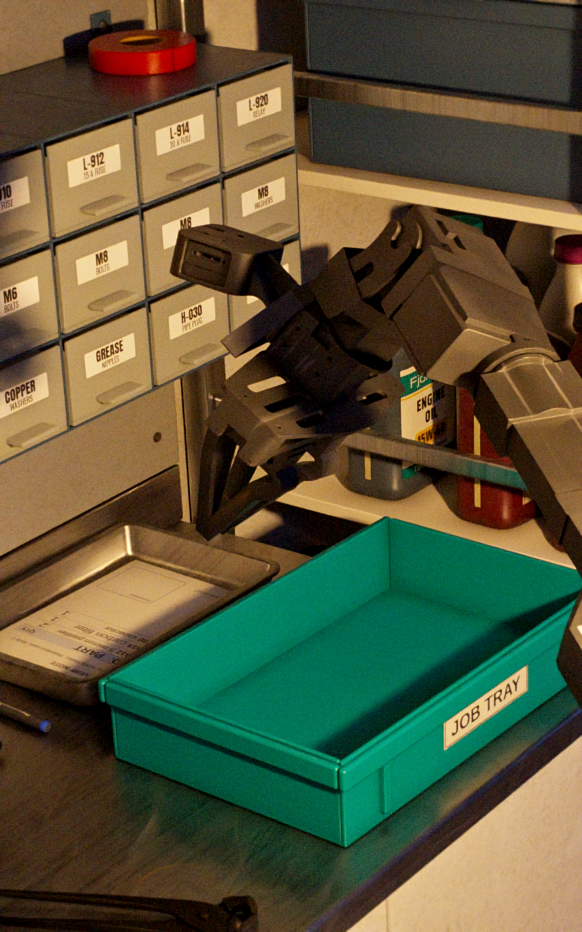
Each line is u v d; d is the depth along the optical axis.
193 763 1.640
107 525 2.001
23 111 1.648
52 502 1.932
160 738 1.653
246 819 1.611
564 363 1.059
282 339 1.168
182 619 1.893
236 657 1.782
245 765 1.605
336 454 1.221
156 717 1.638
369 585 1.908
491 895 1.713
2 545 1.892
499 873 1.715
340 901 1.513
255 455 1.120
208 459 1.185
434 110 1.784
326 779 1.547
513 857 1.729
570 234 2.020
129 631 1.876
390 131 1.876
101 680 1.666
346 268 1.141
